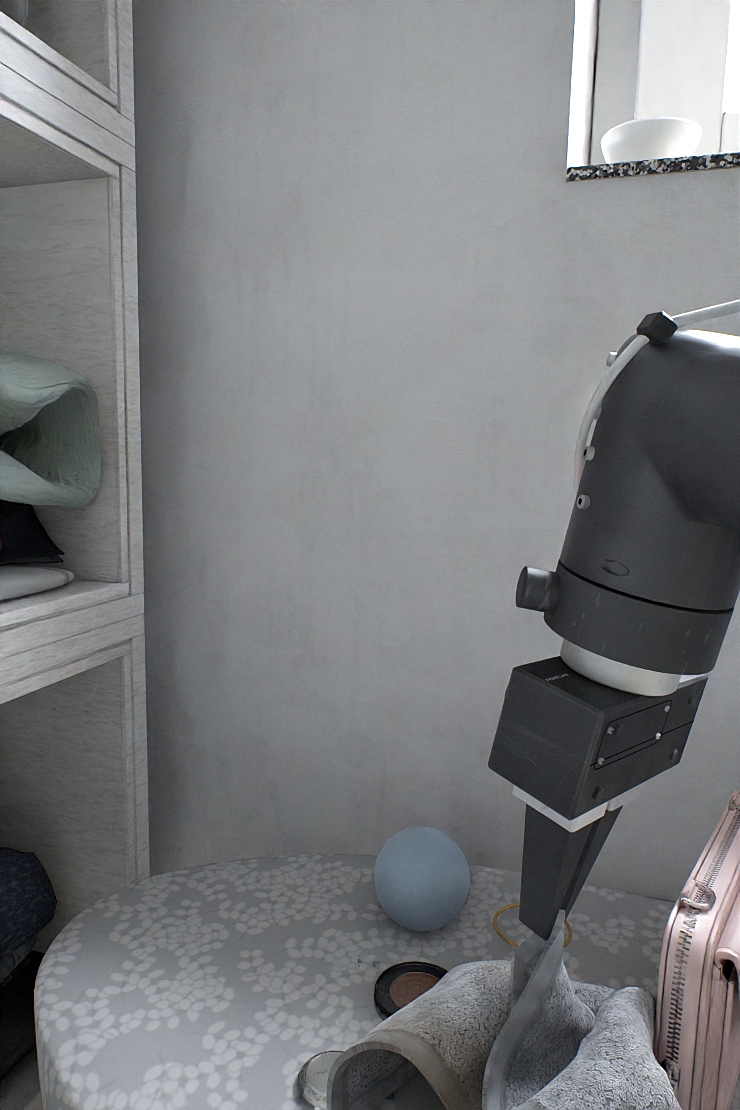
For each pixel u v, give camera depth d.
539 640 0.640
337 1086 0.385
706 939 0.358
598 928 0.563
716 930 0.362
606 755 0.311
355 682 0.699
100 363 0.629
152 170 0.698
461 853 0.553
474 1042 0.366
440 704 0.676
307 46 0.638
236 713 0.744
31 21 0.609
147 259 0.711
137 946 0.529
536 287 0.605
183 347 0.711
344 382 0.666
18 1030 0.604
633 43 0.773
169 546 0.744
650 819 0.630
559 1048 0.363
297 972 0.508
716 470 0.264
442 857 0.538
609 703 0.306
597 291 0.591
